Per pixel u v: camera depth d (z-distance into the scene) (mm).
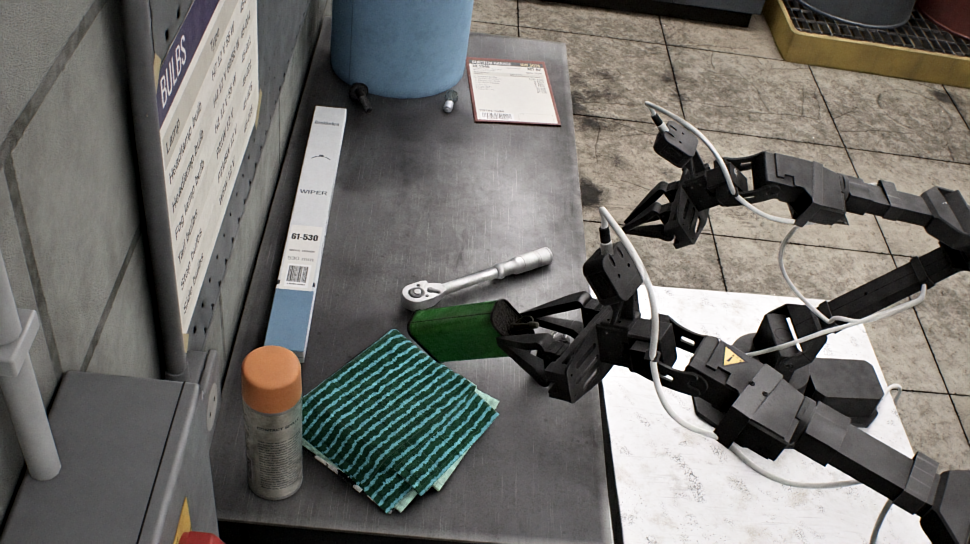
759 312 1691
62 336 665
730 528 1359
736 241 3120
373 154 1707
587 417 1337
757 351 1443
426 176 1679
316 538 1233
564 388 936
